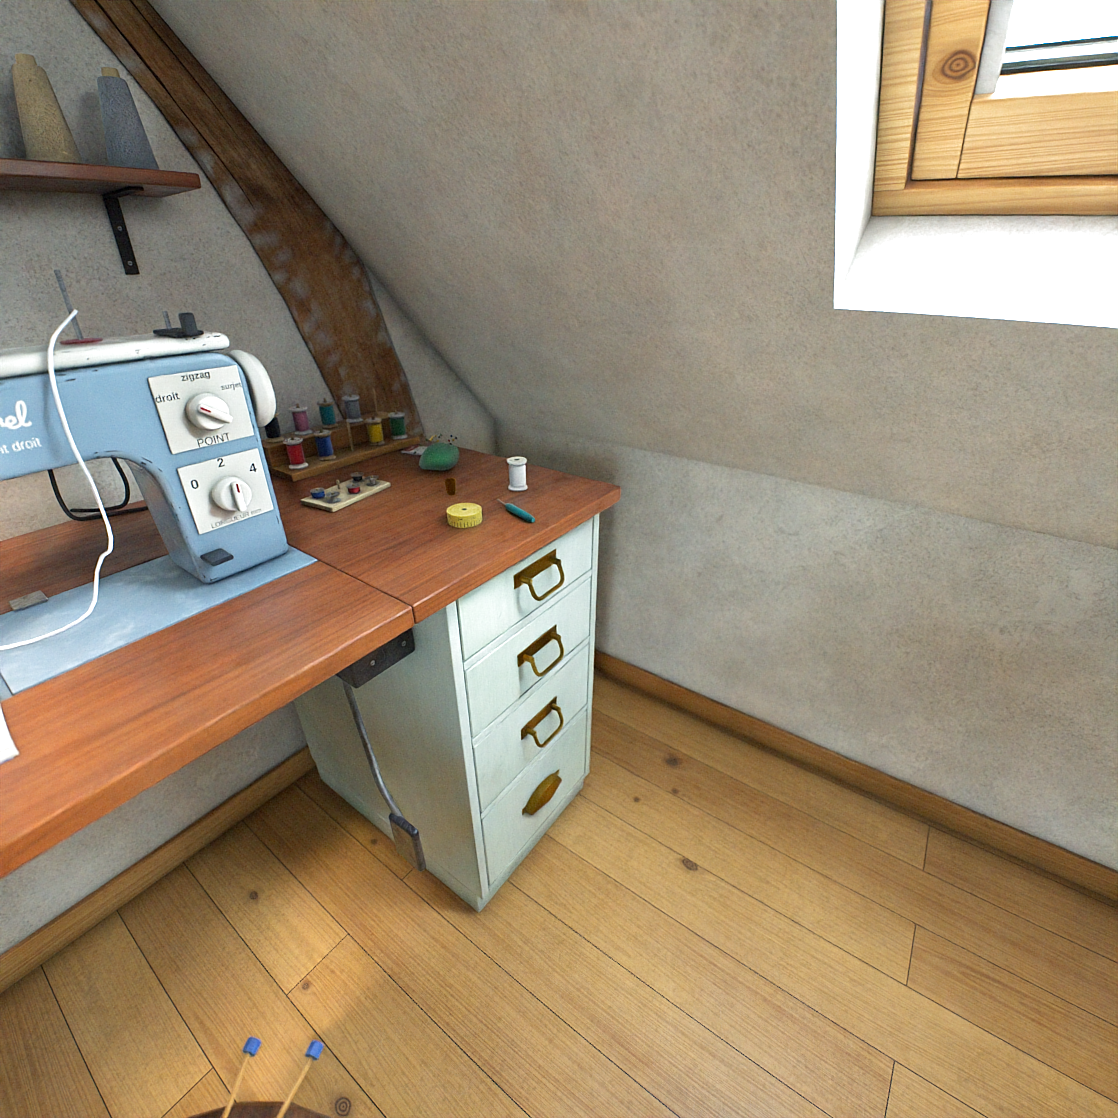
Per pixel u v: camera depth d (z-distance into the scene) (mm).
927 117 573
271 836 1125
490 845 922
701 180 586
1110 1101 728
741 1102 751
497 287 930
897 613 1048
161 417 511
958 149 587
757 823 1160
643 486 1283
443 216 825
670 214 644
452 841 931
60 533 722
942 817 1139
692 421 1042
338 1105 746
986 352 615
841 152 509
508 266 866
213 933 951
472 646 723
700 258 684
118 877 969
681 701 1459
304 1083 767
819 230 576
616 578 1443
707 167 569
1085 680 899
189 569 605
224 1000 858
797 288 658
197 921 968
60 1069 764
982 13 476
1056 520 816
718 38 455
